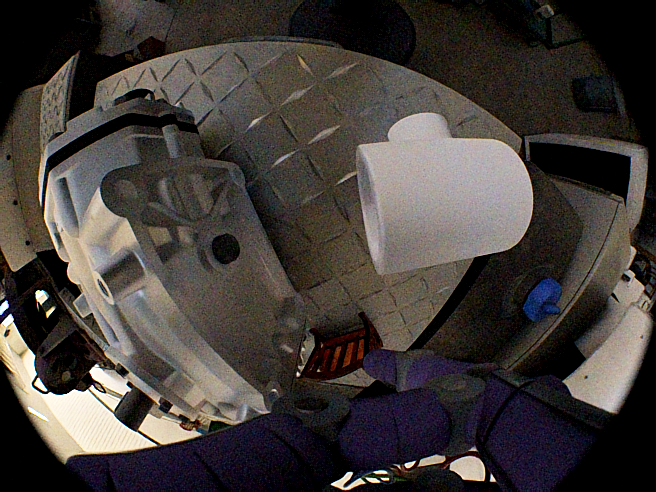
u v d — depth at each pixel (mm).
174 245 79
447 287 197
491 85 634
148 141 64
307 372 170
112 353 52
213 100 124
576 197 182
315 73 114
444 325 245
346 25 461
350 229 175
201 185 103
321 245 184
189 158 84
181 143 83
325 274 200
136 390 57
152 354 67
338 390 342
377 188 77
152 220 68
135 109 52
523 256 171
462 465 201
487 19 363
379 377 82
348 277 199
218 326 89
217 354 69
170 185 78
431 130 89
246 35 638
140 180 53
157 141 70
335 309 220
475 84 663
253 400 82
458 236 79
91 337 317
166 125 73
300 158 148
